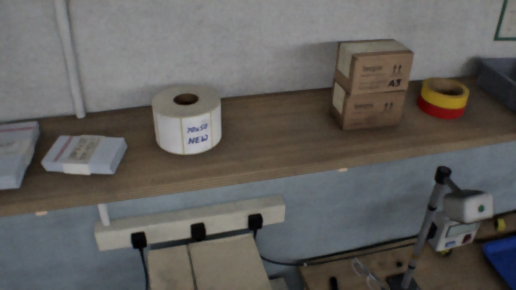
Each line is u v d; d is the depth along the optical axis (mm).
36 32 733
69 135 773
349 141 789
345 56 769
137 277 1143
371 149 771
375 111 810
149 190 665
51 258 1026
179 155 734
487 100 958
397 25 936
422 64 1015
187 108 716
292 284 1345
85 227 1003
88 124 807
